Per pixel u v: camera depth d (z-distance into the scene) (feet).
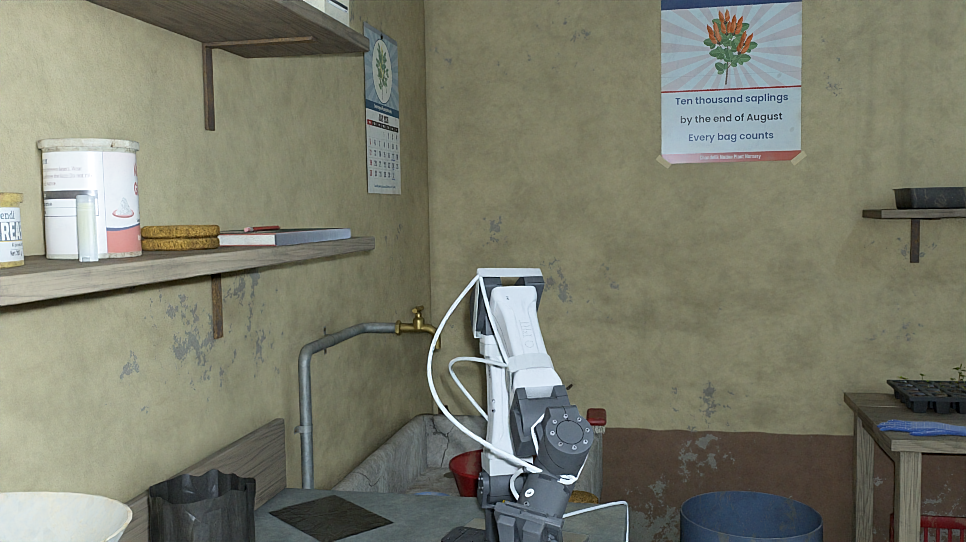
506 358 3.762
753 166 8.803
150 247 3.637
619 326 9.197
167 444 4.433
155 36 4.340
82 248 2.891
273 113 5.673
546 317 9.350
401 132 8.513
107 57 3.960
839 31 8.545
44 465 3.544
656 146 8.983
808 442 8.892
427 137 9.471
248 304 5.317
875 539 8.829
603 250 9.173
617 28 8.975
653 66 8.930
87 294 3.815
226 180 5.051
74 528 1.618
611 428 9.295
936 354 8.582
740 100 8.775
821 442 8.866
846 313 8.725
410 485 8.006
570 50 9.089
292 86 5.970
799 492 8.947
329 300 6.629
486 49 9.268
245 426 5.272
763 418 8.966
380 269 7.853
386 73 8.016
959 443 6.862
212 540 3.355
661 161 8.976
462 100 9.362
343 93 6.941
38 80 3.518
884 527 8.802
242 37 4.647
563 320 9.315
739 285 8.916
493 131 9.318
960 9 8.312
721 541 7.794
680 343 9.081
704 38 8.802
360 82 7.341
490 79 9.283
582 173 9.158
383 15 7.965
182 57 4.587
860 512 8.572
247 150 5.311
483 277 4.065
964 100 8.363
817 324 8.789
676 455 9.176
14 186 3.384
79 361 3.761
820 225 8.714
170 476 4.460
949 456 8.627
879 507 8.798
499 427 4.249
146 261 2.884
